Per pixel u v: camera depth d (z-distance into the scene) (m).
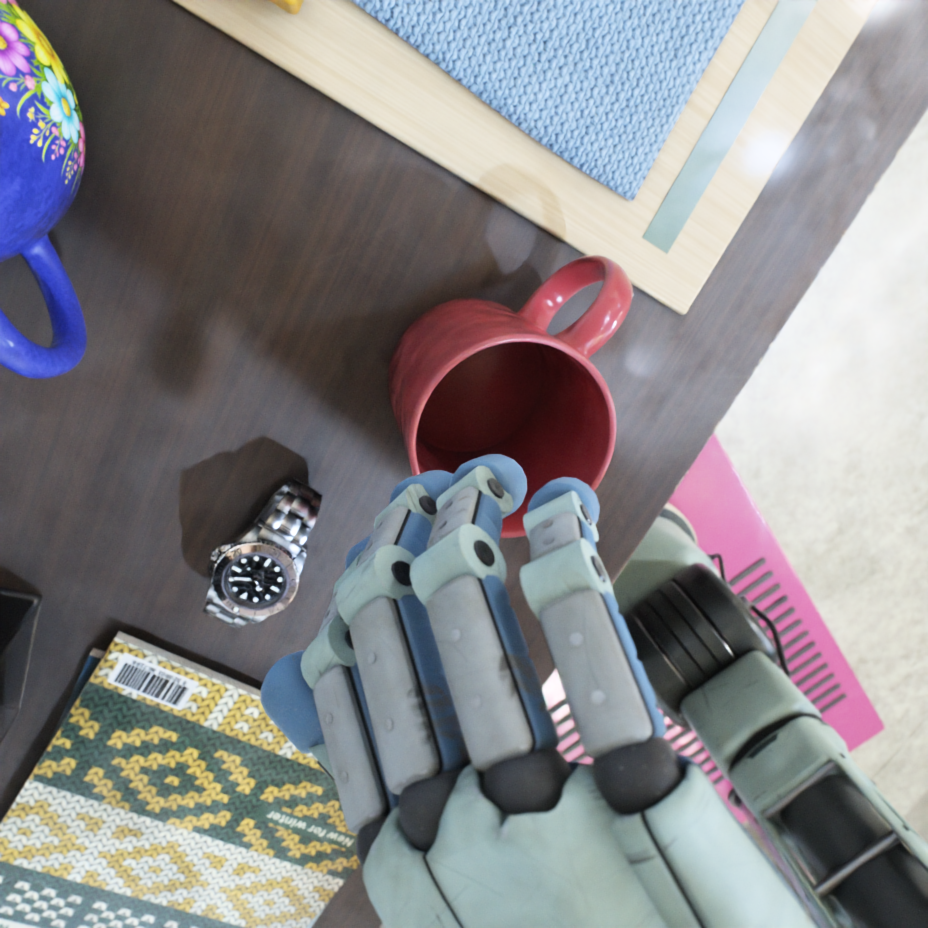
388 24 0.269
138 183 0.283
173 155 0.281
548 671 0.425
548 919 0.092
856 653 1.926
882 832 0.495
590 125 0.296
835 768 0.530
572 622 0.104
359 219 0.303
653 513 0.392
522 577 0.111
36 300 0.294
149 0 0.260
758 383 1.529
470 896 0.099
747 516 0.905
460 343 0.247
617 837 0.093
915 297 1.512
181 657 0.369
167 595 0.360
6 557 0.337
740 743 0.578
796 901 0.095
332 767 0.129
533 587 0.109
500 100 0.286
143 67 0.268
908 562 1.823
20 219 0.212
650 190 0.315
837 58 0.306
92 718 0.368
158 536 0.346
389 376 0.324
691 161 0.313
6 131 0.191
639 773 0.092
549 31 0.279
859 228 1.425
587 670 0.100
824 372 1.547
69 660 0.365
